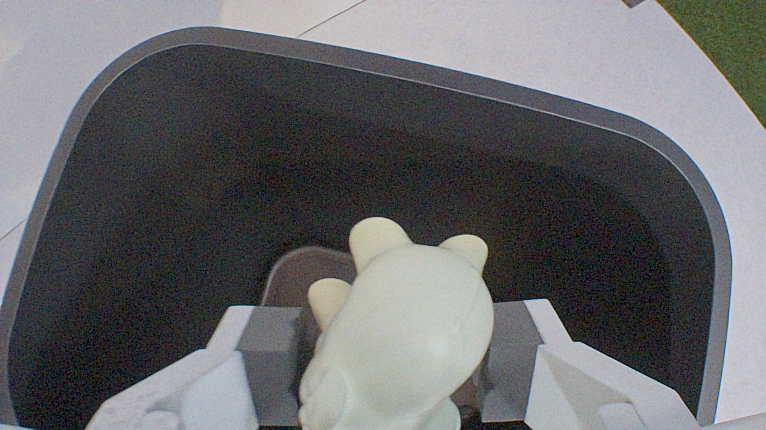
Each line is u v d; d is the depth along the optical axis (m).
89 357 0.259
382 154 0.317
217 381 0.072
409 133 0.281
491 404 0.081
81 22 0.422
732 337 0.559
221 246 0.440
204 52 0.245
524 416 0.082
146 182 0.299
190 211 0.367
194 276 0.396
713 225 0.211
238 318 0.085
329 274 0.579
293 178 0.401
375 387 0.067
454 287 0.068
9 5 0.347
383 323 0.066
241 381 0.077
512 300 0.523
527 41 0.685
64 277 0.232
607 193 0.278
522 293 0.489
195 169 0.346
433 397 0.065
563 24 0.696
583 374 0.067
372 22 0.691
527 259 0.433
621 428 0.054
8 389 0.184
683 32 0.702
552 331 0.079
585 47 0.685
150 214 0.312
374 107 0.263
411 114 0.260
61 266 0.228
